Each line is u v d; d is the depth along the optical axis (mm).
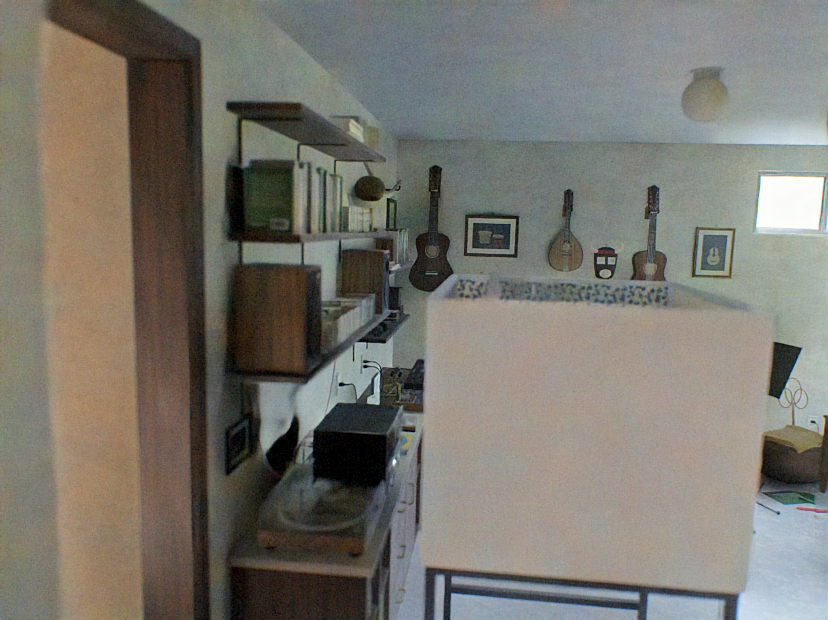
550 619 3105
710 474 1792
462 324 1819
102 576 2031
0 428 677
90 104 1840
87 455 1983
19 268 695
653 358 1770
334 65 3001
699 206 5300
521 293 2792
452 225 5538
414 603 3206
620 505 1833
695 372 1761
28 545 727
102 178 1864
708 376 1759
